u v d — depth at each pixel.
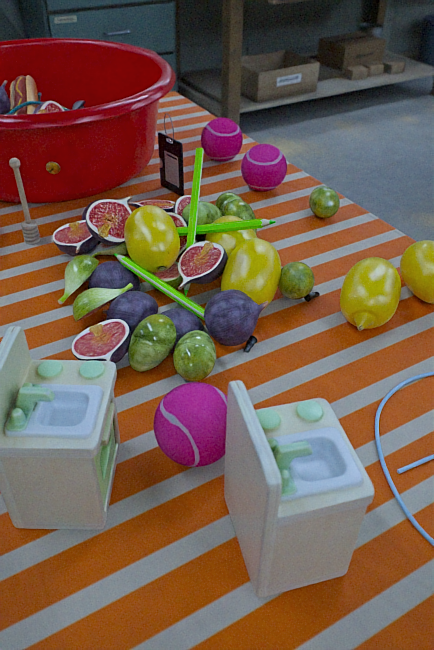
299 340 0.603
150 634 0.375
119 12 2.753
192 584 0.401
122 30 2.806
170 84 0.827
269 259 0.606
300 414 0.394
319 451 0.383
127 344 0.551
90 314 0.628
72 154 0.766
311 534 0.358
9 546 0.421
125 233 0.651
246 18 3.547
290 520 0.341
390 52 3.887
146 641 0.372
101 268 0.644
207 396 0.449
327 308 0.646
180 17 3.339
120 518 0.440
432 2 4.207
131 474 0.471
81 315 0.594
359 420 0.519
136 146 0.833
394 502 0.454
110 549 0.421
